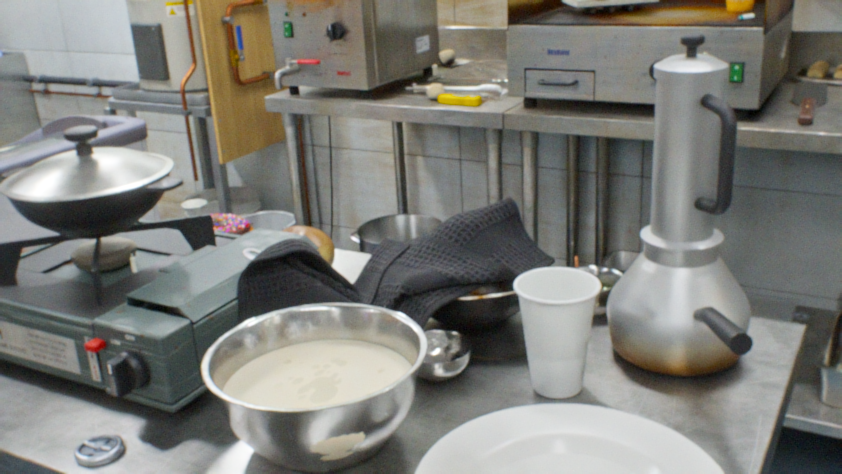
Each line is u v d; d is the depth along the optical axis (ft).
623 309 2.902
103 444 2.652
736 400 2.735
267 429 2.344
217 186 9.299
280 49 7.513
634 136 6.176
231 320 2.980
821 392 6.499
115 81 11.437
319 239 3.684
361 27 7.042
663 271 2.835
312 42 7.325
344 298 3.069
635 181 8.536
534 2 6.879
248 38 9.257
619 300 2.936
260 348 2.795
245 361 2.750
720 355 2.819
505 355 3.086
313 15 7.230
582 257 9.097
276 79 7.285
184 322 2.791
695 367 2.822
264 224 9.182
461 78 7.583
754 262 8.229
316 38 7.292
